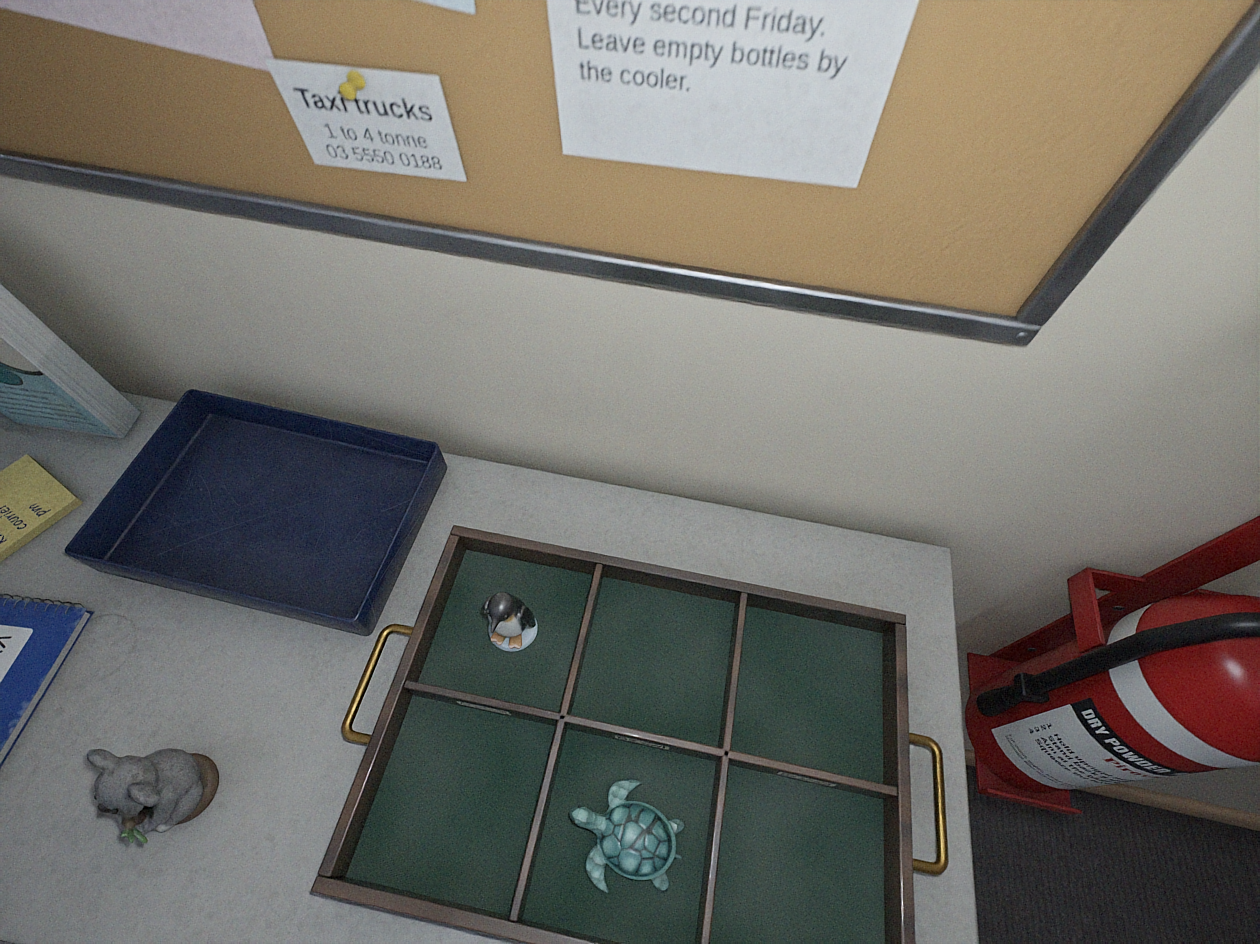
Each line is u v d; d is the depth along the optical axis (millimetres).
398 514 579
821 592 557
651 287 413
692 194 337
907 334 405
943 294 360
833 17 258
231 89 340
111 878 439
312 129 349
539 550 528
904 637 500
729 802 464
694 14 267
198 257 477
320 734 487
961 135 287
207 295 513
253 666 511
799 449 531
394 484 595
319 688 504
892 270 353
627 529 582
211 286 502
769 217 340
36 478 580
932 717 507
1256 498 472
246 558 554
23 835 450
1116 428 439
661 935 423
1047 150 286
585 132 319
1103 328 373
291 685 504
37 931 424
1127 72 256
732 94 290
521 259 391
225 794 465
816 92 283
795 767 450
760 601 525
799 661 517
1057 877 1216
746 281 373
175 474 593
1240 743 475
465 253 396
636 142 318
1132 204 293
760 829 456
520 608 479
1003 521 562
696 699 499
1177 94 260
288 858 447
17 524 557
